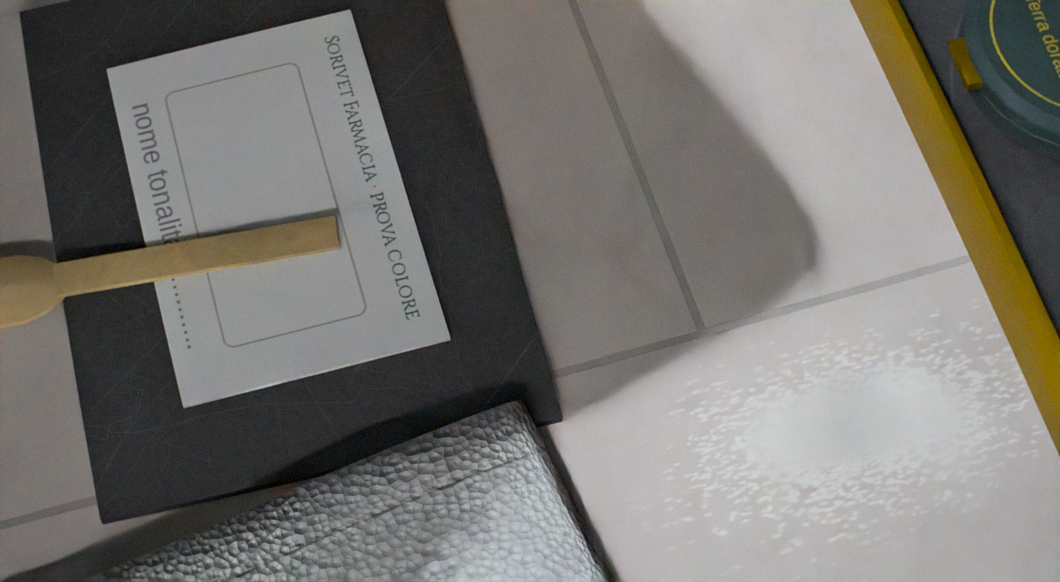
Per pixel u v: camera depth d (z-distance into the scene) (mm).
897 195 530
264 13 551
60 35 548
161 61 542
